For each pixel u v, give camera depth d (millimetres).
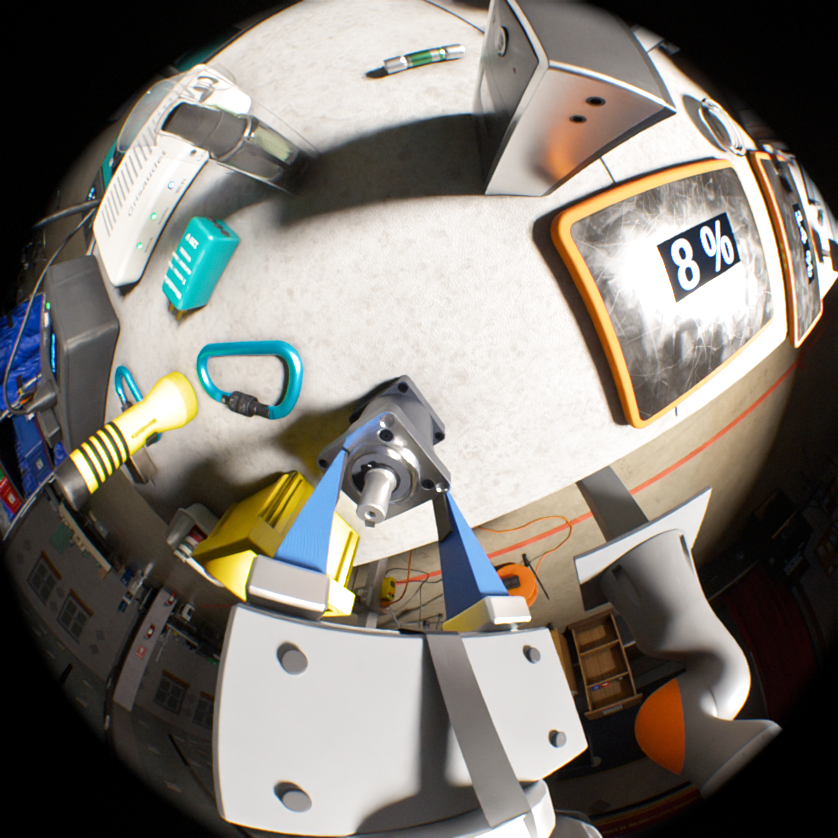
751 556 1419
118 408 195
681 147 61
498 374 175
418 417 156
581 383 174
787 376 719
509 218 123
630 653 2264
